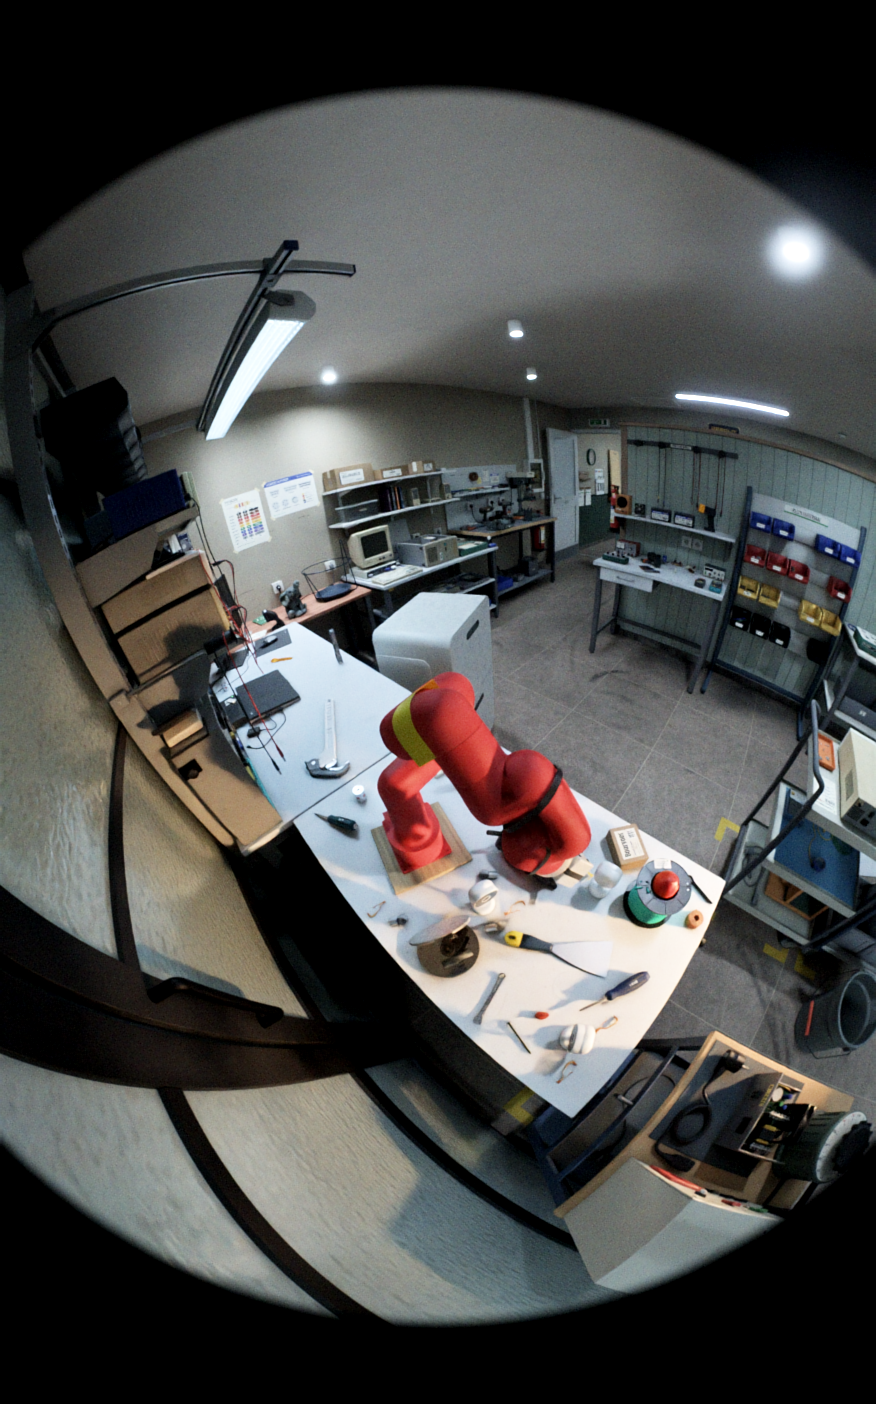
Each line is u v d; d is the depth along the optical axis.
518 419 3.311
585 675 2.498
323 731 1.224
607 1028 0.414
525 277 0.667
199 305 0.461
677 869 0.562
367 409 2.247
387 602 2.504
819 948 0.586
